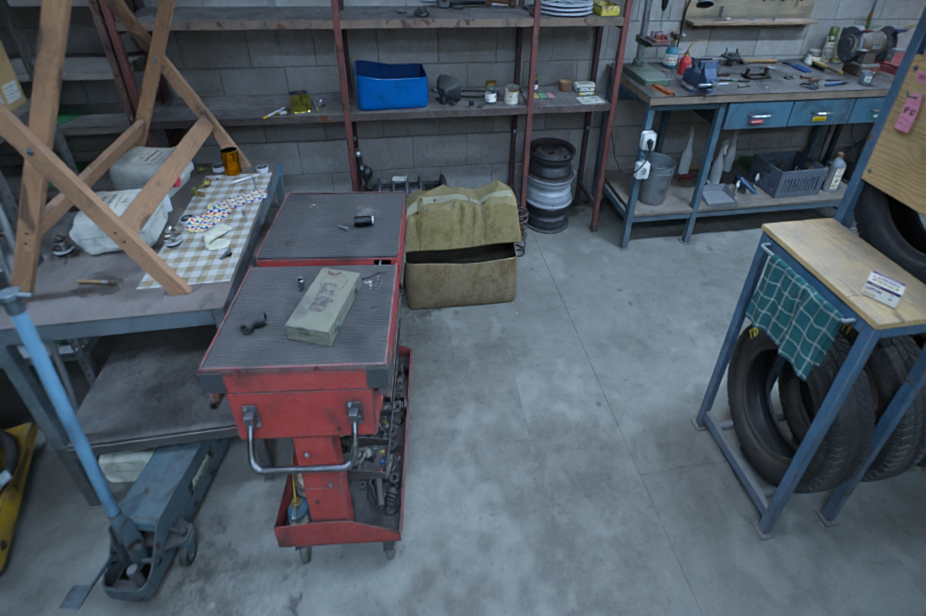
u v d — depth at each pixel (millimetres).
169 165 1786
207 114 2164
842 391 1466
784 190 3409
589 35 3238
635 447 2131
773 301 1654
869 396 1608
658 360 2539
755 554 1793
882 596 1694
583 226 3560
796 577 1735
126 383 1924
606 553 1782
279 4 2832
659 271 3151
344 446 1914
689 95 2840
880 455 1706
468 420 2218
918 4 3556
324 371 1235
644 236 3475
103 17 2401
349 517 1603
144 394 1885
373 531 1612
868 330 1367
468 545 1791
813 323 1481
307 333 1272
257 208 2014
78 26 2712
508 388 2368
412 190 3045
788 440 1964
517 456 2082
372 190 3180
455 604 1641
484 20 2691
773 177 3412
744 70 3301
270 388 1251
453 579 1701
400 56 3090
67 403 1309
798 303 1558
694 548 1804
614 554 1780
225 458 2039
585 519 1878
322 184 3411
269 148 3224
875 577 1742
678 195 3429
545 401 2313
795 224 1737
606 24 2821
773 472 1874
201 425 1783
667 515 1898
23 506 1861
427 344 2586
